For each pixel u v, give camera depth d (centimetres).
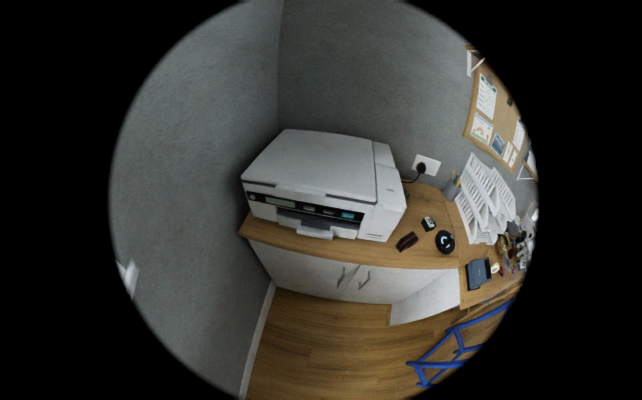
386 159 51.5
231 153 43.0
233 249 51.8
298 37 38.2
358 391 40.9
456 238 50.0
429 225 51.0
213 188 38.0
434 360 47.2
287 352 68.2
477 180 47.2
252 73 37.3
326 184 39.8
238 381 30.8
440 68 33.4
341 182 40.7
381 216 40.6
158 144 16.0
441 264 42.7
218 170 38.8
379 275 55.6
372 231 45.3
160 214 19.6
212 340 29.6
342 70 48.2
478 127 42.2
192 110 22.2
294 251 48.5
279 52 44.0
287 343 73.6
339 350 71.6
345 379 51.9
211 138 32.4
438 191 70.1
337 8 24.0
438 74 36.1
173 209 23.8
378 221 42.0
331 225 46.1
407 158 68.9
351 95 55.4
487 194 39.5
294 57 45.9
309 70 50.1
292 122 68.6
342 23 30.8
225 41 17.9
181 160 24.1
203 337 25.5
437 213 59.4
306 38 38.5
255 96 45.0
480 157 52.6
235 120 39.8
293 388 43.4
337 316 91.0
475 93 31.1
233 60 25.9
